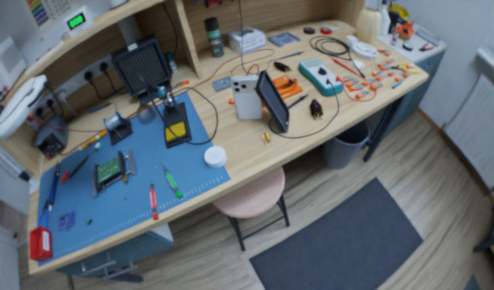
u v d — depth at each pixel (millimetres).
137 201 485
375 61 732
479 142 891
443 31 919
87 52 620
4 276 703
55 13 437
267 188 753
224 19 824
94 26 415
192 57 668
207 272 1042
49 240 408
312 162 1378
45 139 565
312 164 1369
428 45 836
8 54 325
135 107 712
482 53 624
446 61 1025
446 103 1185
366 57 729
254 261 1054
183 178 512
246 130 581
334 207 1179
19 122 216
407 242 954
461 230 873
